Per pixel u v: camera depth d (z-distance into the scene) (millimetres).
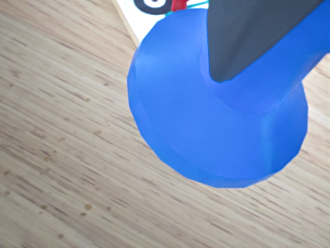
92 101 214
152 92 97
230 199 197
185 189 198
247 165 97
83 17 238
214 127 95
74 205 190
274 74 85
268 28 58
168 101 96
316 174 207
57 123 207
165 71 98
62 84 217
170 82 96
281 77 85
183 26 104
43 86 216
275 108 99
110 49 230
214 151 95
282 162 102
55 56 225
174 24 105
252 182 101
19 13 236
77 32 233
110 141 205
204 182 100
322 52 77
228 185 101
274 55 81
